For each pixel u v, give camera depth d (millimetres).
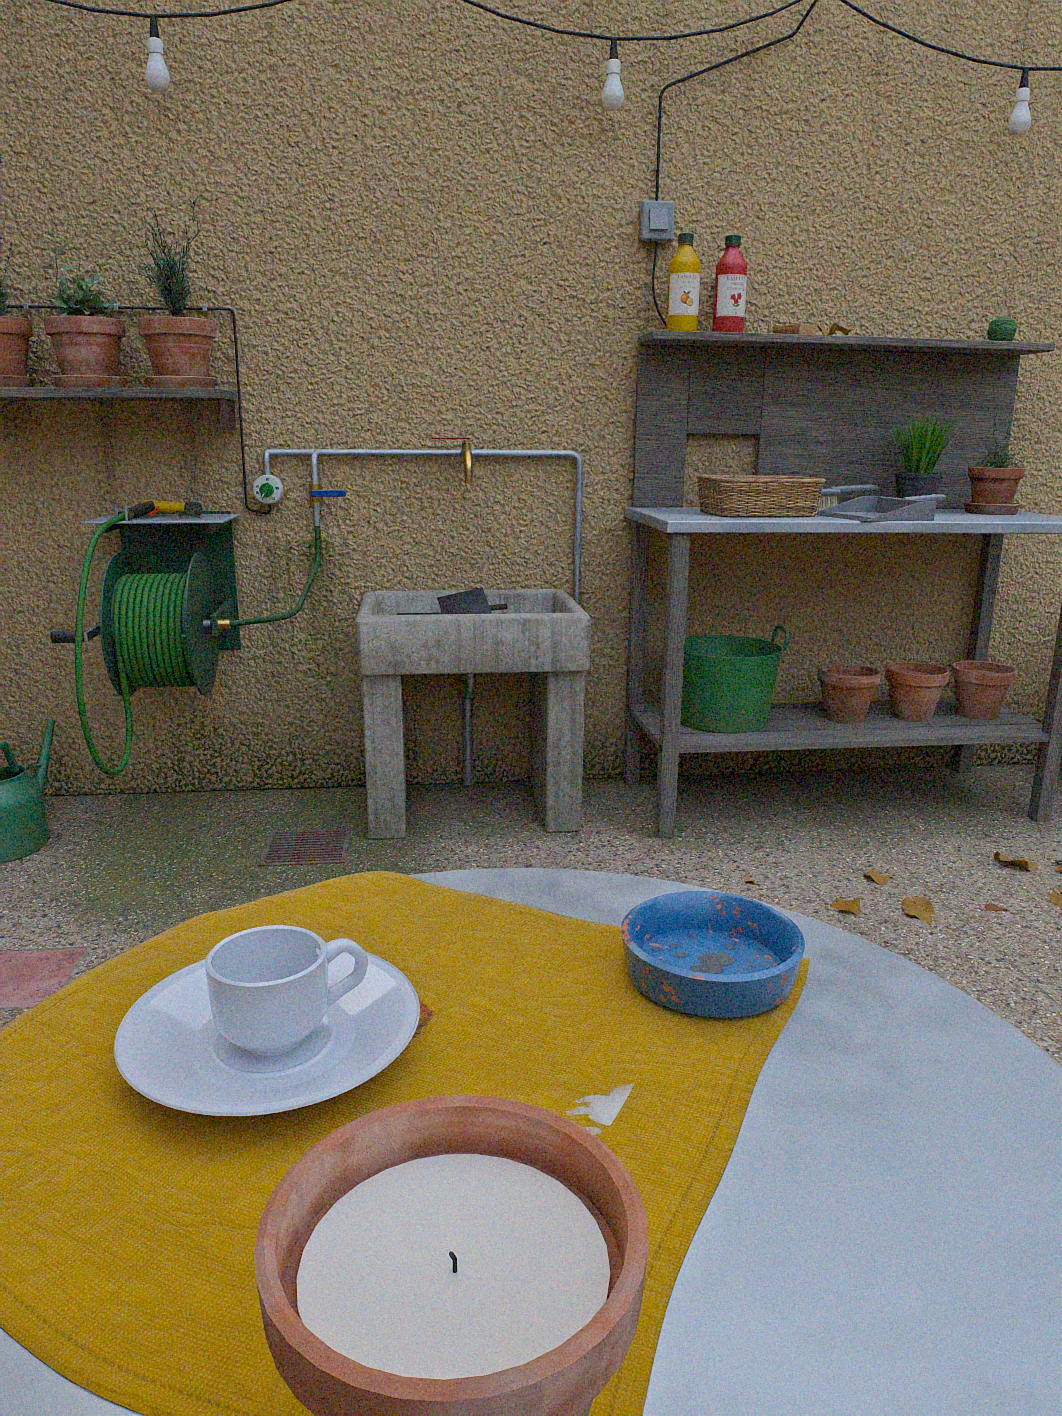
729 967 597
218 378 2615
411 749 2972
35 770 2663
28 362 2550
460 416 2717
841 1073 511
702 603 2951
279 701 2879
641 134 2574
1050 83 2651
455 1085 499
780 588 2974
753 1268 389
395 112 2484
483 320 2656
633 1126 470
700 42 2528
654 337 2537
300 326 2604
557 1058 522
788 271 2717
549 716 2552
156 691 2833
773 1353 351
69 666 2785
